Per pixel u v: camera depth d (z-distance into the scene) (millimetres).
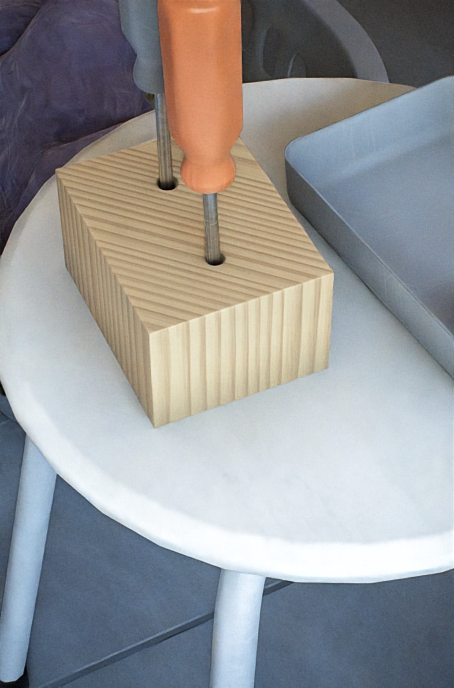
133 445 771
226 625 796
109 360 805
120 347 789
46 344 812
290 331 770
